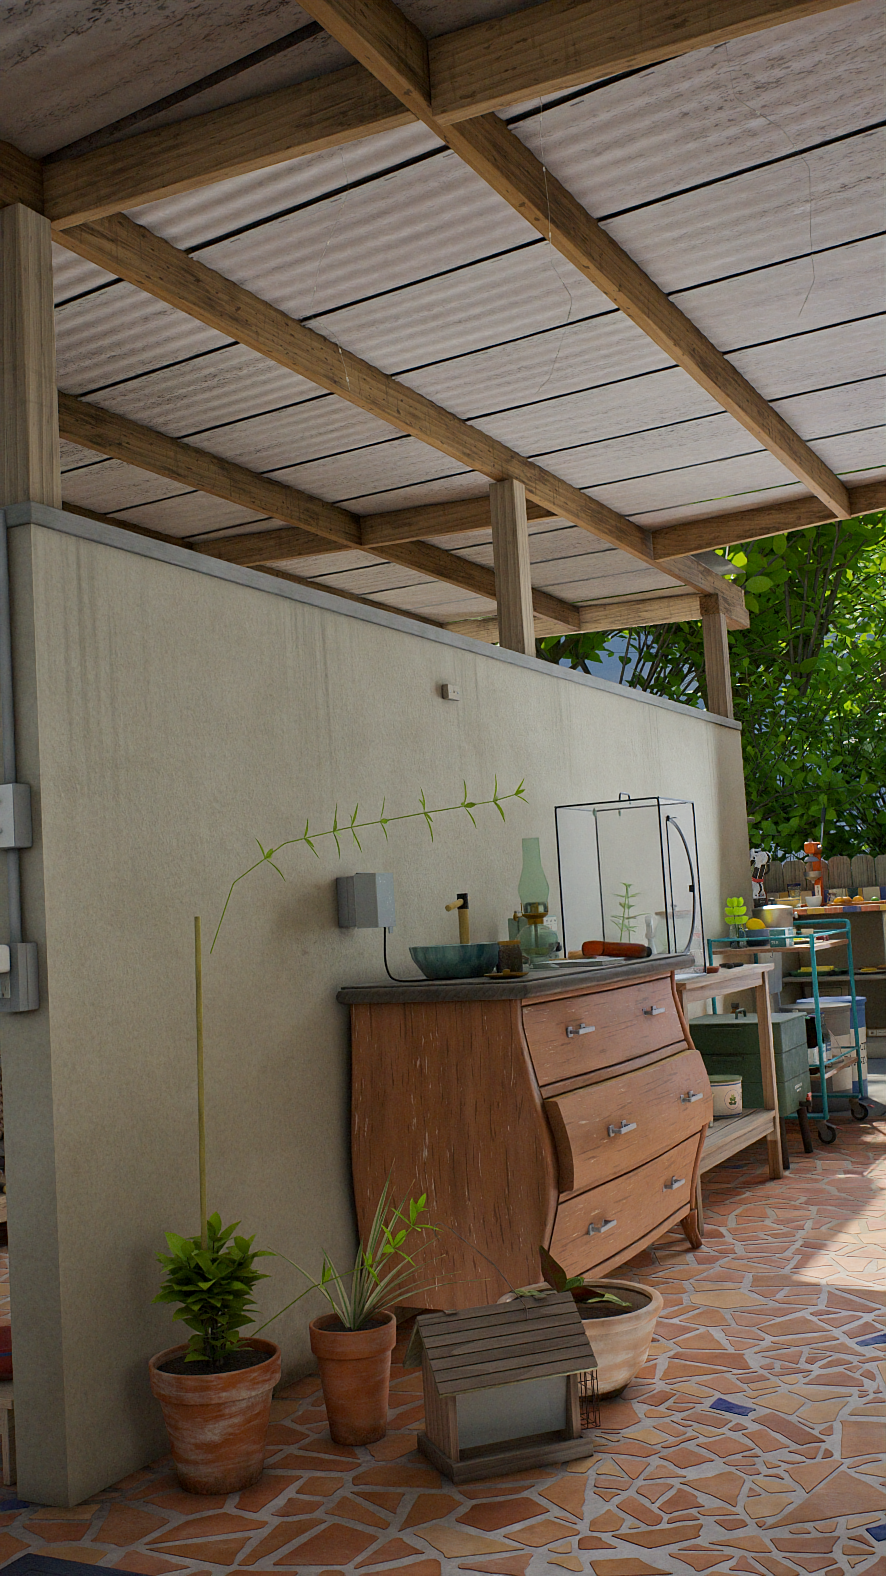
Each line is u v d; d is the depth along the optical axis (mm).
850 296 3628
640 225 3206
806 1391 2932
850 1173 5159
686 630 12532
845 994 9119
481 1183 3273
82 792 2762
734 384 4096
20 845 2637
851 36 2512
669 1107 3794
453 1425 2603
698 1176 4357
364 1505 2499
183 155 2720
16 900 2654
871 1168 5227
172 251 3249
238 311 3462
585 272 3174
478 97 2435
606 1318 2887
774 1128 5155
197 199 3045
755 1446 2659
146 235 3169
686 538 5886
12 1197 2651
